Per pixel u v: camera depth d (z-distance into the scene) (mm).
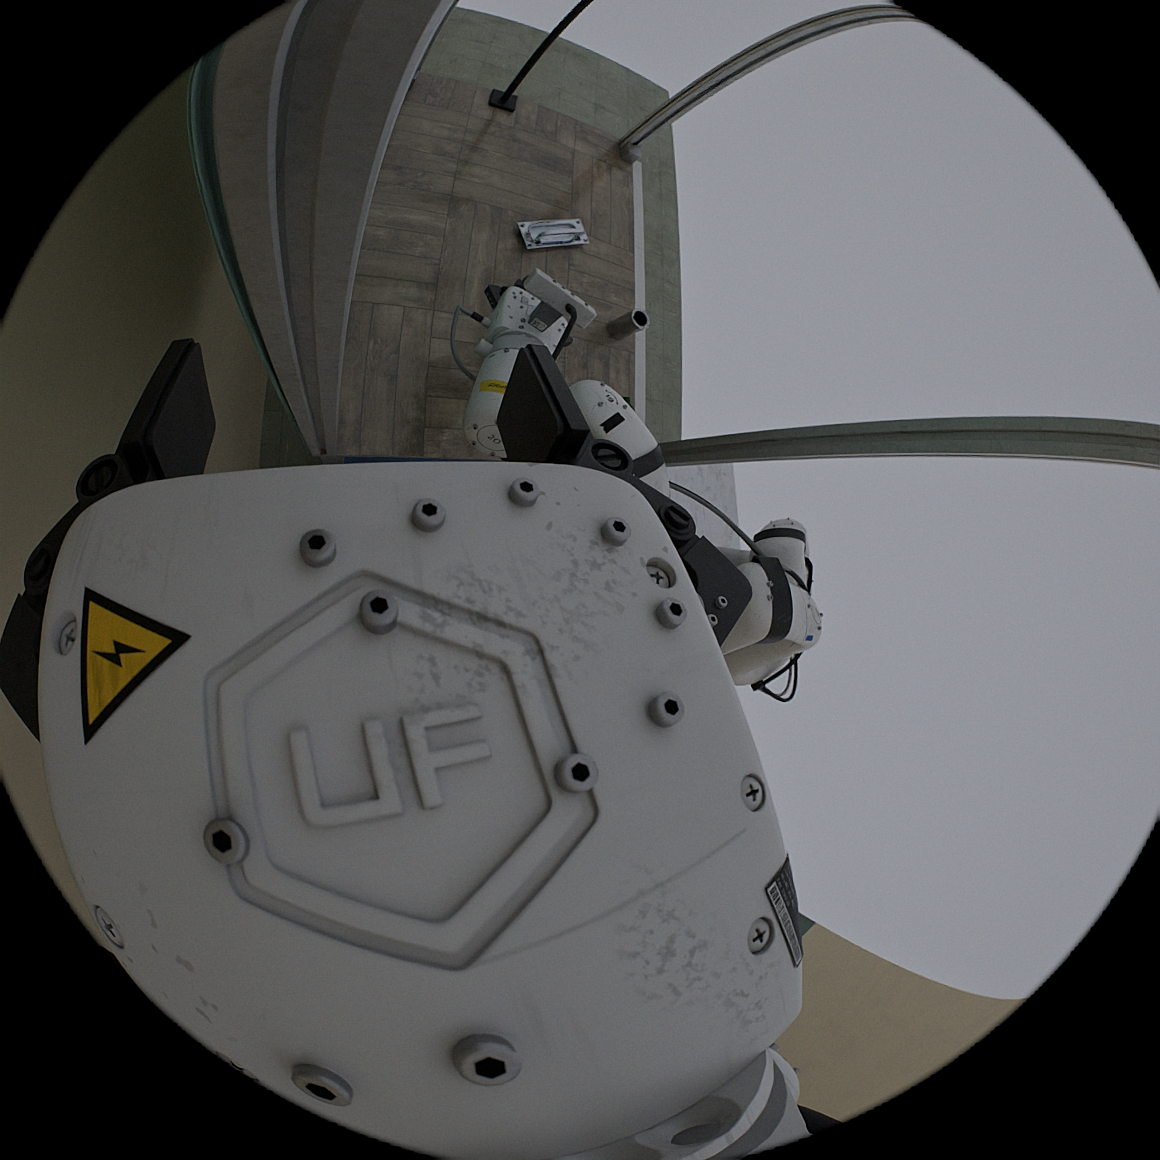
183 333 389
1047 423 251
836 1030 747
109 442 247
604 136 737
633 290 829
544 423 102
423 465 57
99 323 176
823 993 973
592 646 52
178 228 261
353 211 76
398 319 589
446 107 535
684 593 64
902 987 836
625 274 813
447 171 575
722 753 51
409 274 584
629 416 413
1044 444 258
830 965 1120
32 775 72
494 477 61
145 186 144
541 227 692
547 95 1413
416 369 618
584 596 55
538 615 51
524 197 666
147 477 54
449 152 567
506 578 52
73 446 181
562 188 705
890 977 925
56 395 139
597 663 50
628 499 70
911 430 387
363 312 556
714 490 1031
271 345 151
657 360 1947
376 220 533
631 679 51
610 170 759
